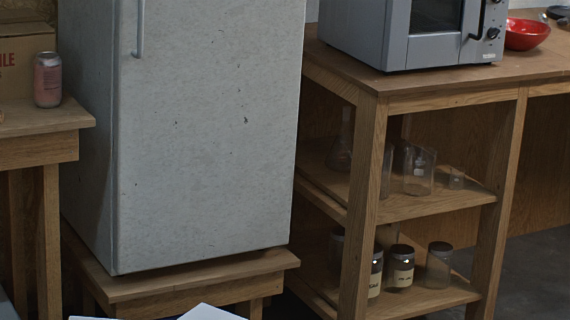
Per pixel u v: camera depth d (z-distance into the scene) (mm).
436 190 3058
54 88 2409
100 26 2464
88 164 2666
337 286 3161
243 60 2537
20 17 2545
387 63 2712
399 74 2779
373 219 2815
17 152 2351
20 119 2352
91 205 2687
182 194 2585
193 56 2468
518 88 2913
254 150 2643
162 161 2525
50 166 2445
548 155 3965
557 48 3153
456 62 2824
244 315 2923
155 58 2421
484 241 3133
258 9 2508
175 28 2419
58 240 2523
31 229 3116
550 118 3901
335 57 2886
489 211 3096
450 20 2927
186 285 2668
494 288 3153
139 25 2328
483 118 3729
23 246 2846
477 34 2777
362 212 2808
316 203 3019
